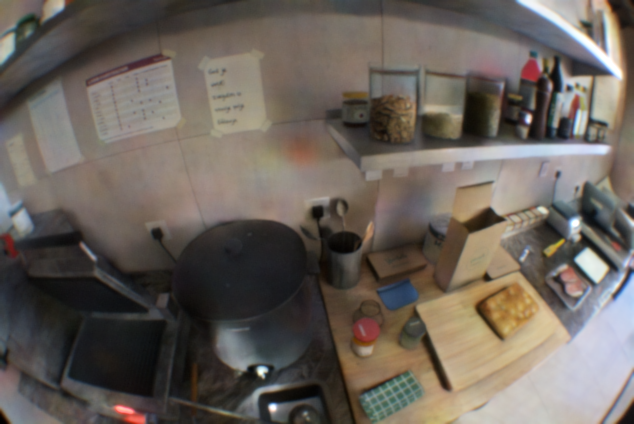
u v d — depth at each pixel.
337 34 0.573
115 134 0.588
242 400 0.519
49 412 0.275
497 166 0.890
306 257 0.565
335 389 0.546
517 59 0.651
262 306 0.451
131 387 0.421
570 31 0.324
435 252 0.878
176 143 0.650
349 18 0.553
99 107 0.534
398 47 0.609
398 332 0.677
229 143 0.682
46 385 0.365
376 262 0.898
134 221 0.748
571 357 0.926
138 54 0.497
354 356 0.626
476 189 0.696
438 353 0.564
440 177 0.866
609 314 1.002
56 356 0.411
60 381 0.377
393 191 0.862
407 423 0.438
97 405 0.388
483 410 0.911
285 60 0.591
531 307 0.572
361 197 0.852
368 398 0.502
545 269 0.764
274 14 0.522
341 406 0.503
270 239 0.599
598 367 0.700
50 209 0.642
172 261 0.862
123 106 0.555
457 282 0.760
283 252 0.562
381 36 0.589
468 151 0.470
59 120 0.507
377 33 0.583
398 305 0.759
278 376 0.584
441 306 0.697
